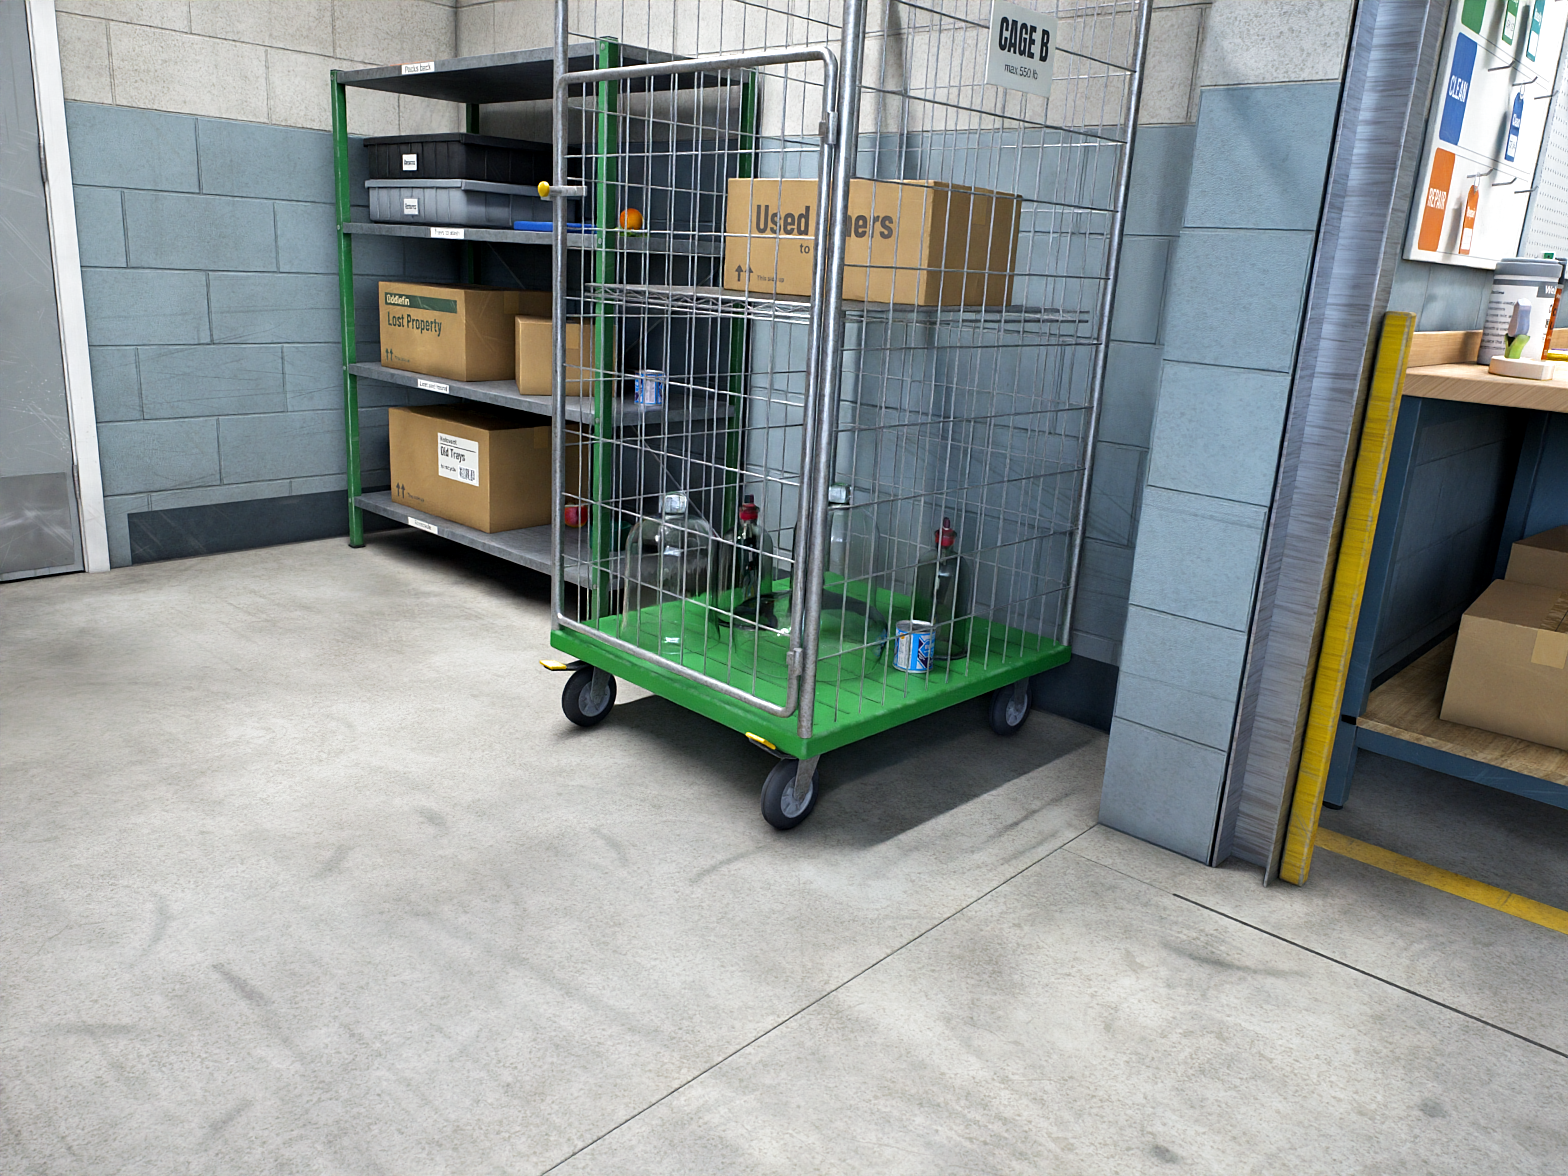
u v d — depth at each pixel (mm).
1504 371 1979
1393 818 2156
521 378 2949
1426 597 2632
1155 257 2246
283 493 3546
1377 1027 1542
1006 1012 1529
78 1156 1209
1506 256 2430
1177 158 2188
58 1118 1259
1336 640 1787
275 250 3370
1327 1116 1371
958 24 2452
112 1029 1401
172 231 3161
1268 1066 1453
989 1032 1487
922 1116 1334
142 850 1803
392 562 3461
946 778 2217
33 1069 1328
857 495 2837
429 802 2008
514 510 3239
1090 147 2299
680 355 3178
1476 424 2618
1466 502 2712
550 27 3325
